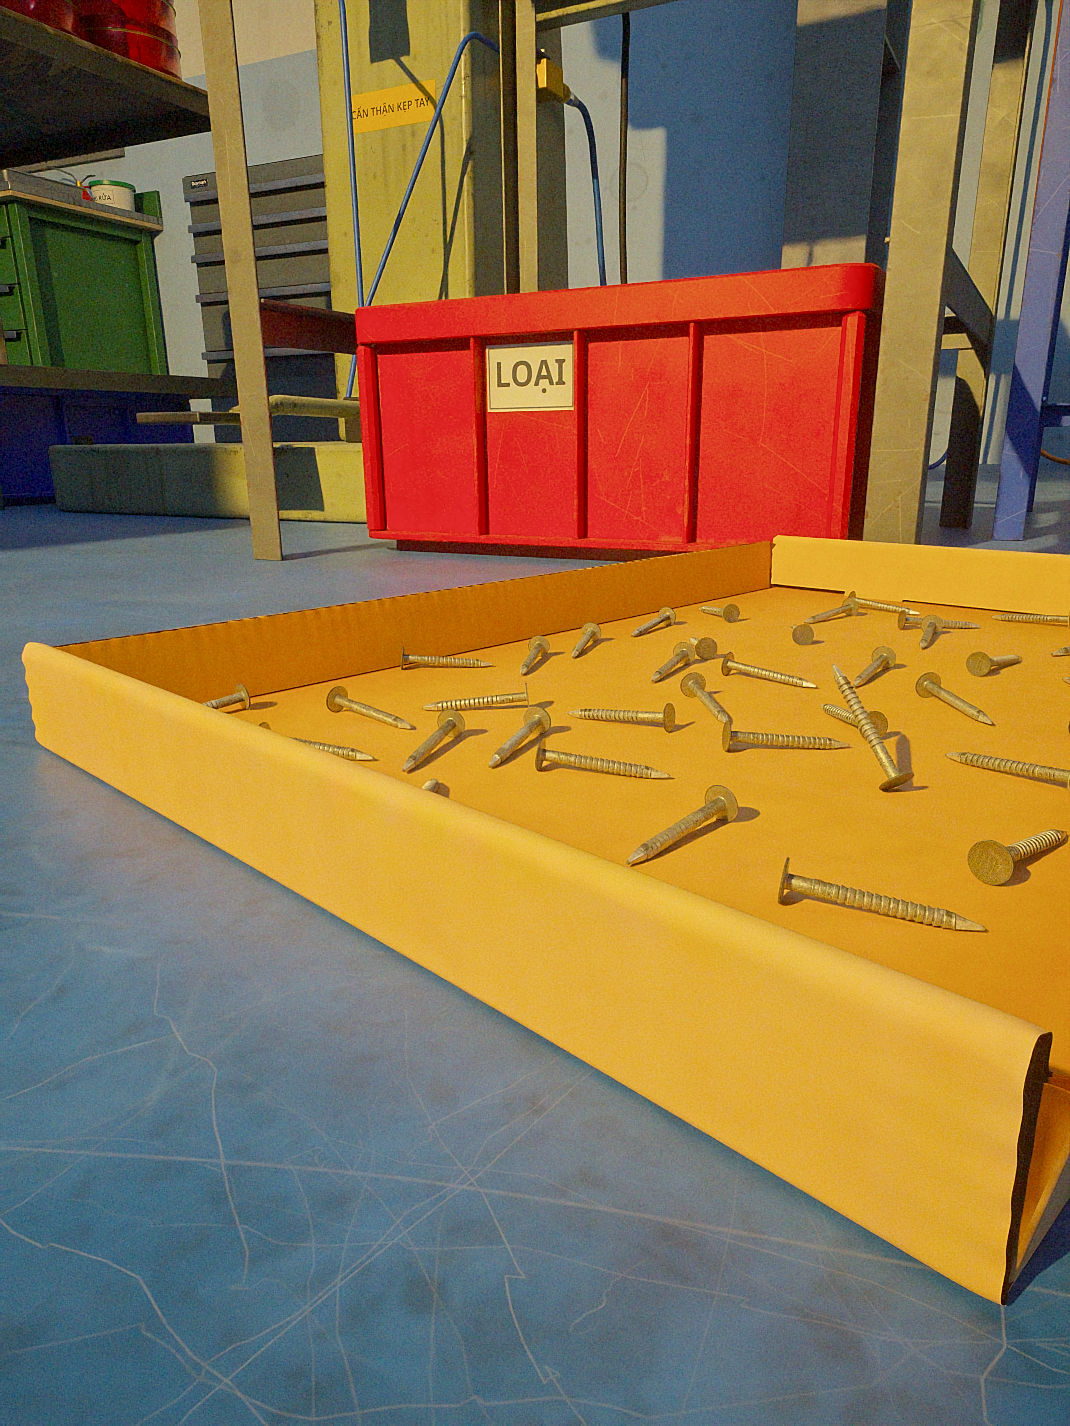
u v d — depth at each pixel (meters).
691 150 2.775
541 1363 0.108
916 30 0.520
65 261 3.452
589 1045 0.155
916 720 0.332
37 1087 0.155
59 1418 0.104
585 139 2.901
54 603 0.612
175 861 0.236
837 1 2.276
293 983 0.183
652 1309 0.114
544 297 0.731
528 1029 0.168
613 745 0.310
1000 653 0.428
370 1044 0.164
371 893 0.192
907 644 0.449
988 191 0.920
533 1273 0.119
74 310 3.502
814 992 0.120
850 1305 0.115
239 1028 0.169
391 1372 0.107
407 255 1.503
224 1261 0.122
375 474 0.847
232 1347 0.111
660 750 0.304
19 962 0.192
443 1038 0.165
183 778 0.246
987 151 0.913
